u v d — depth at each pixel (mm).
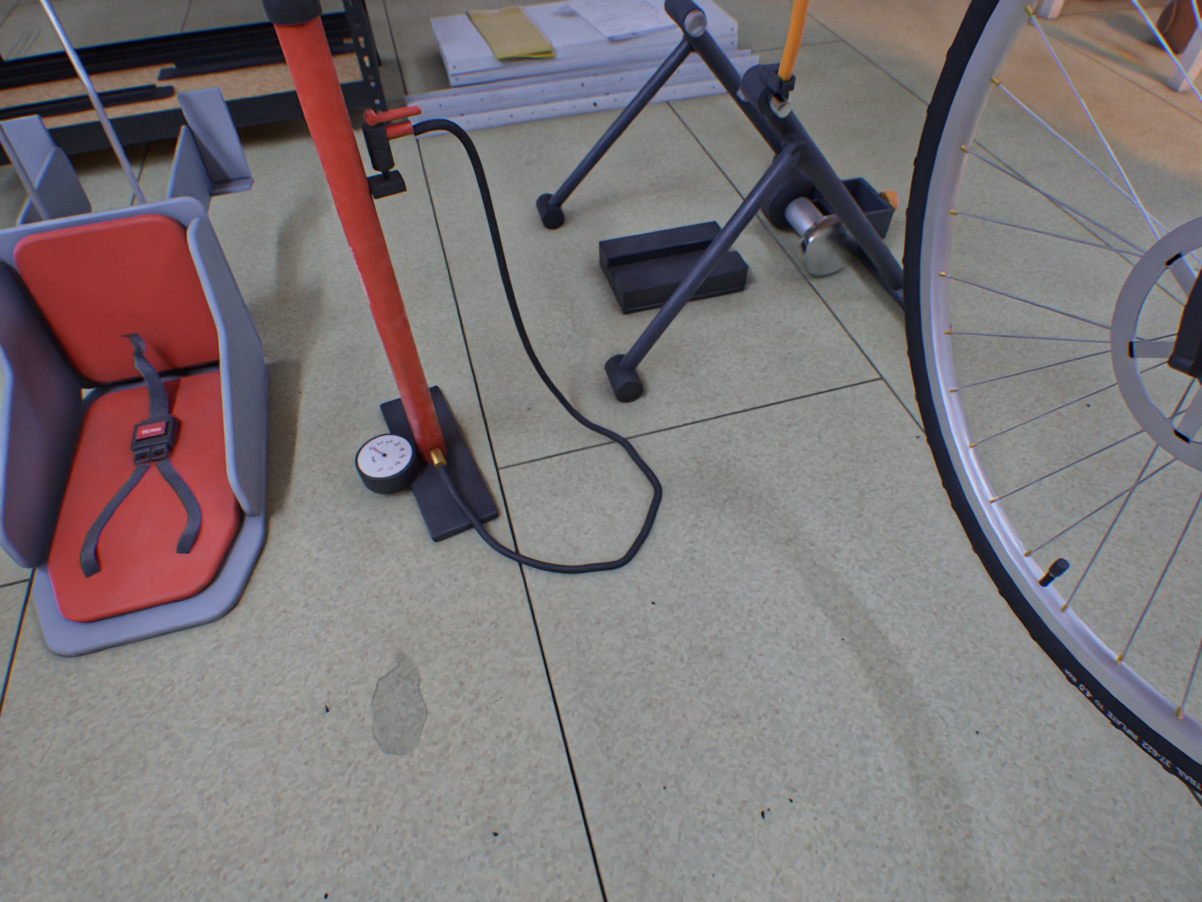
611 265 1192
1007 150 1503
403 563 863
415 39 1930
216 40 1604
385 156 632
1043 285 1200
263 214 1369
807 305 1169
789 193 1229
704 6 1821
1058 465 948
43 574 838
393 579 849
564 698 754
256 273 1246
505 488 934
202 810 683
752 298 1182
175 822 676
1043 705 740
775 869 647
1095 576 838
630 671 772
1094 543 868
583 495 926
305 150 1532
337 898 635
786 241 1287
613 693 757
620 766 708
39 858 654
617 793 692
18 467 841
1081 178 1428
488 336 1128
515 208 1367
